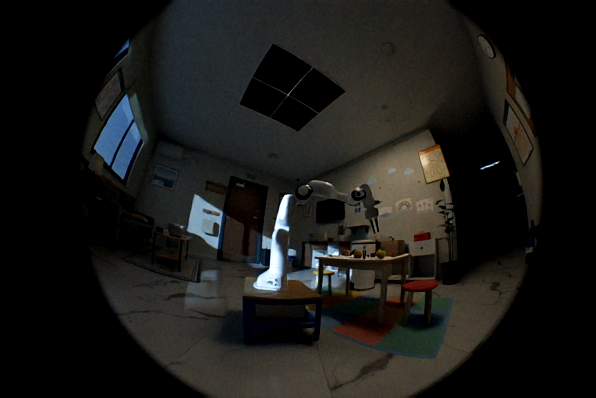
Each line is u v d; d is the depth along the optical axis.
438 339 0.316
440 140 2.469
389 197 2.611
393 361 0.302
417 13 0.576
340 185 3.741
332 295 1.507
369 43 1.168
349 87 1.836
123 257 0.663
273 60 1.453
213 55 1.246
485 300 0.365
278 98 2.050
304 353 0.464
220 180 3.594
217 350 0.336
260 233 3.899
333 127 2.654
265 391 0.165
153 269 0.917
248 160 3.861
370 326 0.710
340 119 2.453
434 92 1.533
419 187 2.171
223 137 2.940
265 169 4.311
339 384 0.225
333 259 1.209
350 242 3.012
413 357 0.275
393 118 2.250
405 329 0.557
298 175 4.584
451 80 1.210
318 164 3.930
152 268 0.925
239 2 0.644
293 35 1.163
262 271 2.708
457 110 1.641
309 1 0.746
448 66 1.038
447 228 1.448
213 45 1.105
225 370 0.222
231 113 2.320
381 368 0.278
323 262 1.362
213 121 2.456
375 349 0.442
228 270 2.201
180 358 0.158
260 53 1.363
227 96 1.961
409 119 2.187
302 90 1.914
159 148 2.485
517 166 0.688
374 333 0.608
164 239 2.305
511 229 1.136
